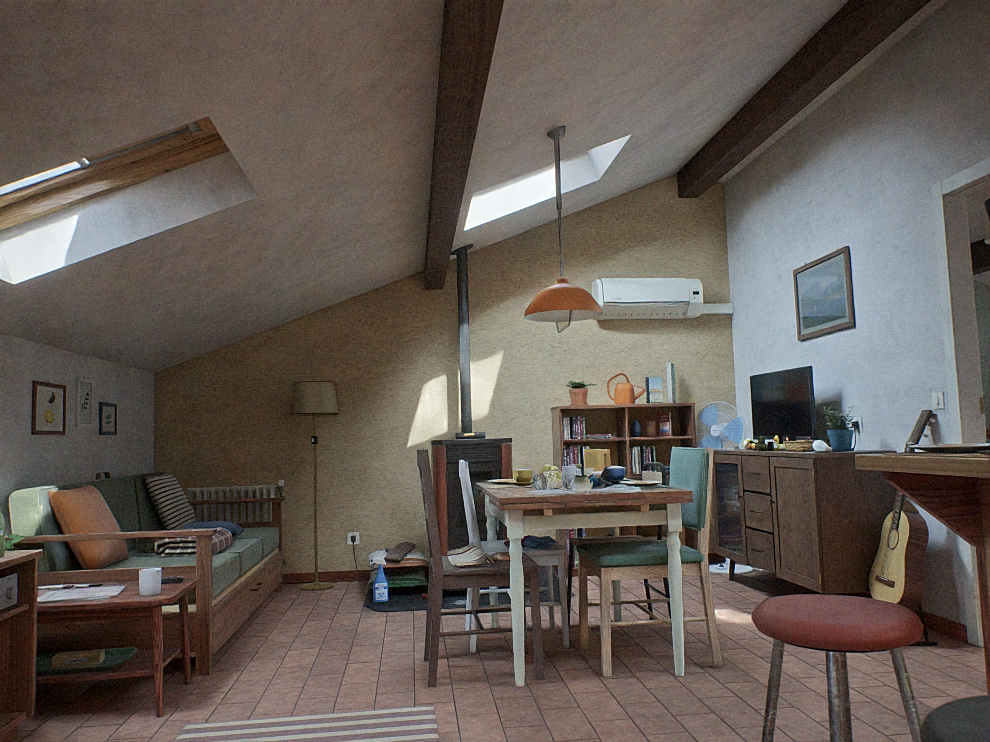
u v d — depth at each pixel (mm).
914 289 3836
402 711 2821
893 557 3649
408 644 3767
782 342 5205
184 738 2624
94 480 4048
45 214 3013
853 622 1394
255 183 2975
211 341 5270
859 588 3896
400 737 2576
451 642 3780
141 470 5210
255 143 2645
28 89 1877
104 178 3015
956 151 3524
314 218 3649
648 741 2499
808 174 4823
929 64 3692
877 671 3134
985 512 1869
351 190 3480
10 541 3015
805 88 4170
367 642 3828
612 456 5793
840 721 1380
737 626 3920
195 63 2050
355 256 4619
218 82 2184
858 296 4315
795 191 4989
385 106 2773
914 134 3812
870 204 4185
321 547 5534
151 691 3162
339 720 2750
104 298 3558
